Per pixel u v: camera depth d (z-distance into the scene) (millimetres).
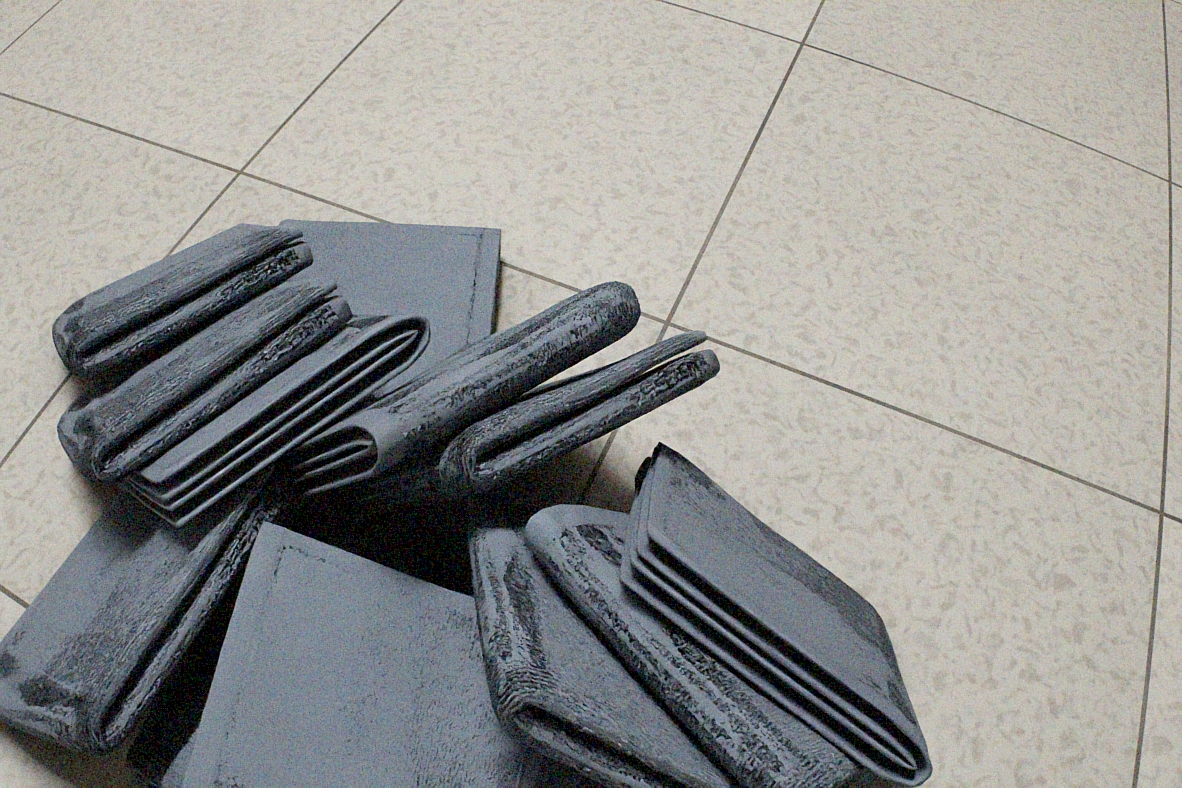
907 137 880
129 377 593
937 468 674
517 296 745
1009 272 788
